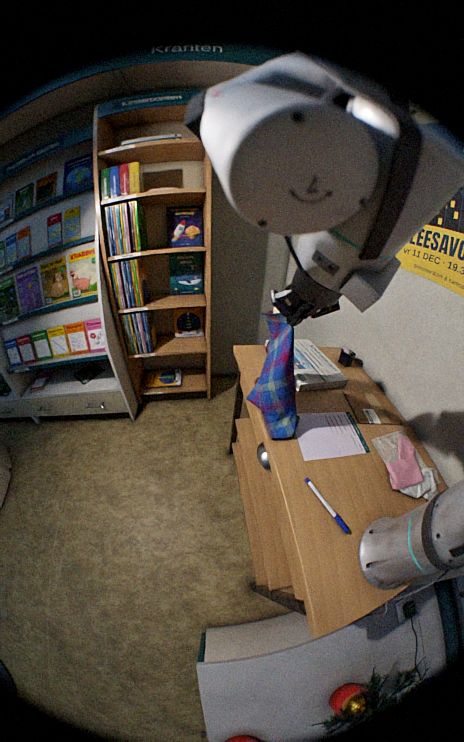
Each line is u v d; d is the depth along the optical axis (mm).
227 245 1116
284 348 395
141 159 577
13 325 929
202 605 636
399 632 183
